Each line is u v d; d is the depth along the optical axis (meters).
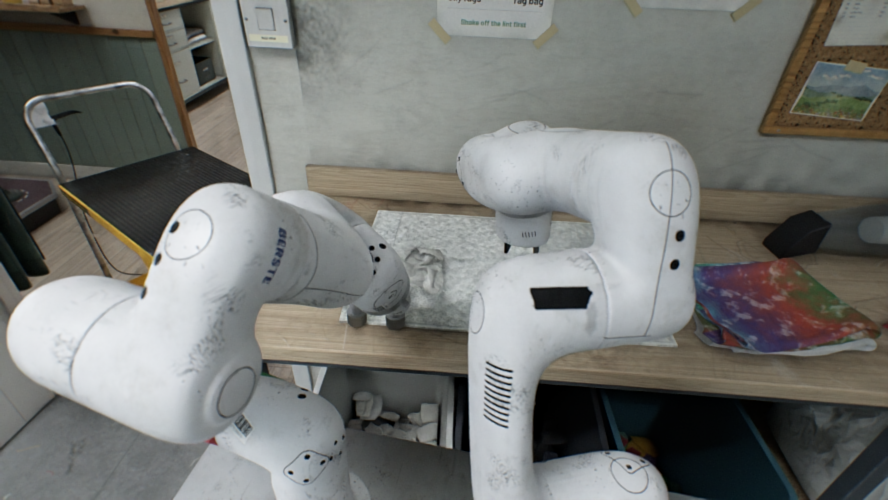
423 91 0.920
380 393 1.357
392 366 0.670
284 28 0.848
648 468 0.406
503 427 0.331
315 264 0.337
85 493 1.315
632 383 0.657
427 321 0.713
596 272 0.329
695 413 1.196
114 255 2.247
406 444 0.717
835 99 0.871
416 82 0.911
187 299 0.260
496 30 0.847
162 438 0.267
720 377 0.648
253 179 1.045
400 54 0.884
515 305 0.315
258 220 0.282
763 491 0.946
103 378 0.263
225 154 3.285
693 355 0.680
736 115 0.908
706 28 0.826
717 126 0.923
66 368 0.272
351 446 0.711
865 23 0.799
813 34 0.809
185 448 1.435
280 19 0.840
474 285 0.790
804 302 0.761
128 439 1.454
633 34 0.839
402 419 1.401
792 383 0.644
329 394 1.116
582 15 0.827
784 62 0.850
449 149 0.986
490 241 0.907
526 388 0.324
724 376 0.649
